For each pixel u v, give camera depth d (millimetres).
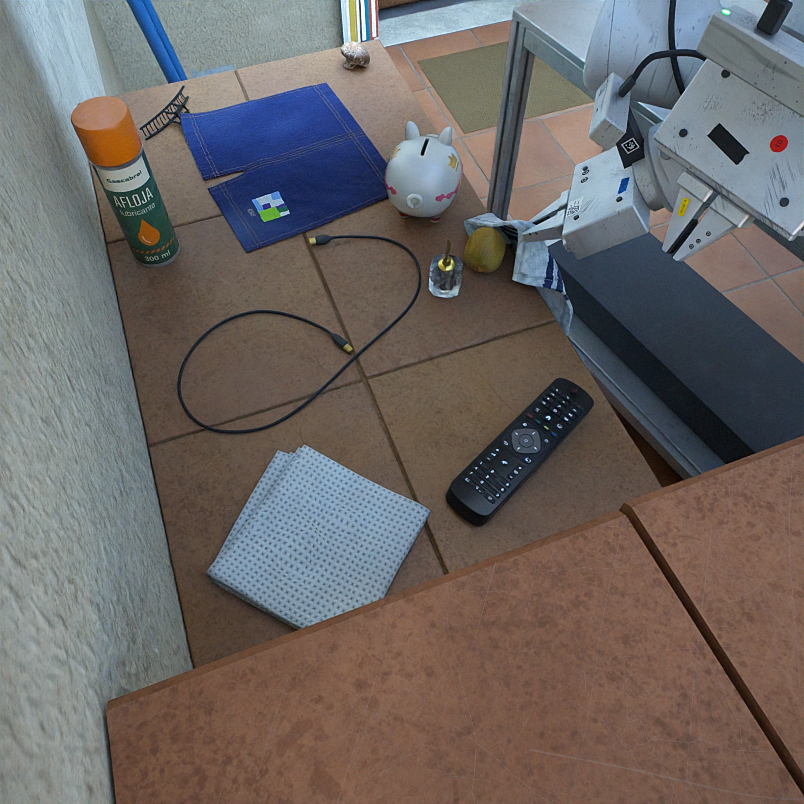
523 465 681
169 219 828
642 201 687
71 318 571
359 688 364
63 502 407
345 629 382
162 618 555
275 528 657
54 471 409
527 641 376
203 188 925
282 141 971
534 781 336
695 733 347
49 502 384
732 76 495
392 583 640
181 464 706
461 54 2596
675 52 626
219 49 2418
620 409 1638
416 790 335
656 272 1688
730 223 522
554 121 2394
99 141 694
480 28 2699
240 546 646
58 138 781
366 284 835
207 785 339
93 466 496
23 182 556
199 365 771
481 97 2456
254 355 779
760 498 422
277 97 1025
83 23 1591
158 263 845
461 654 372
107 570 450
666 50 628
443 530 668
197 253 862
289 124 992
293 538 651
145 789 339
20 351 417
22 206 529
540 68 2548
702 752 341
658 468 1684
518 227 785
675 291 1655
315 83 1048
